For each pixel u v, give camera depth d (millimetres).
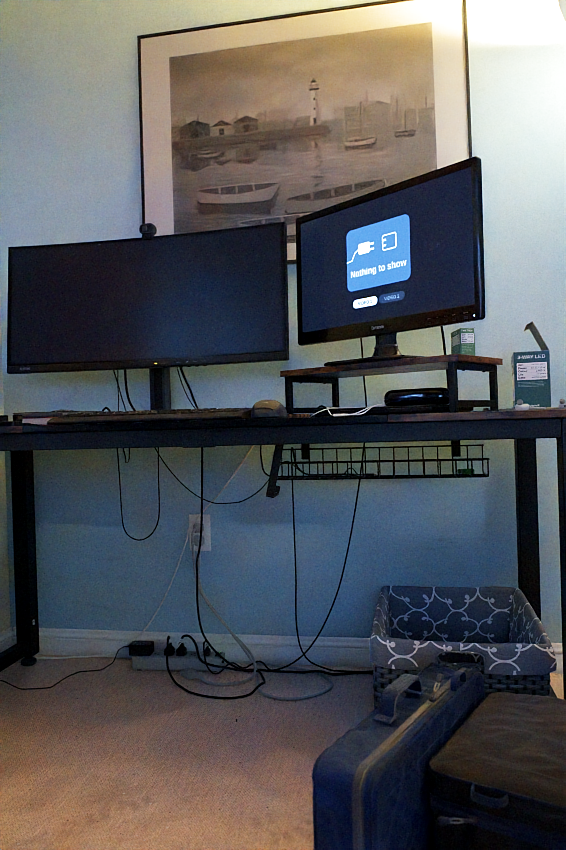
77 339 1893
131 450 2131
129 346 1866
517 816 878
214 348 1810
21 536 2066
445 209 1486
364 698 1761
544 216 1901
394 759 892
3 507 2196
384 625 1629
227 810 1269
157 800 1309
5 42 2211
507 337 1920
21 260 1931
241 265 1804
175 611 2106
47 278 1918
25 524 2063
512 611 1770
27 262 1928
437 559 1958
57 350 1900
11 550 2210
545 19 1898
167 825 1226
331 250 1744
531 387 1561
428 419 1312
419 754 963
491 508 1929
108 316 1883
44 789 1359
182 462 2100
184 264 1846
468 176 1443
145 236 1871
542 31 1900
